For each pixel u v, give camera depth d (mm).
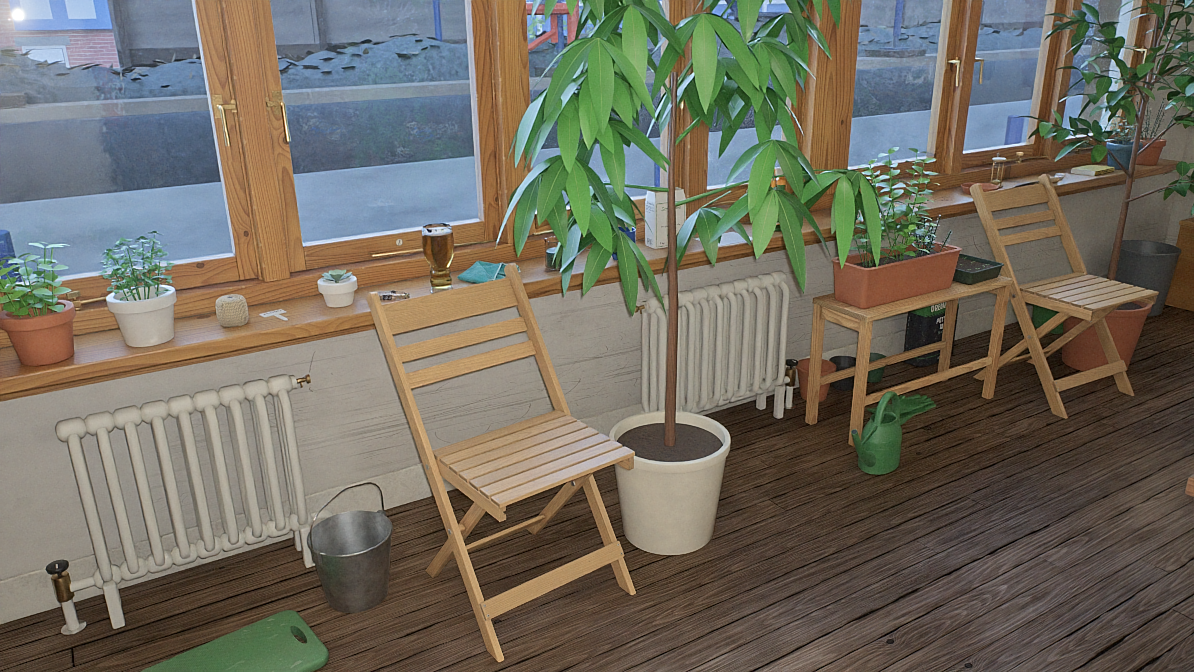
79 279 2251
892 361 3544
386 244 2653
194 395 2302
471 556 2596
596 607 2365
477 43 2620
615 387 3214
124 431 2286
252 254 2456
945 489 2916
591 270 2209
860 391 3129
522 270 2745
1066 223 3710
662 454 2550
